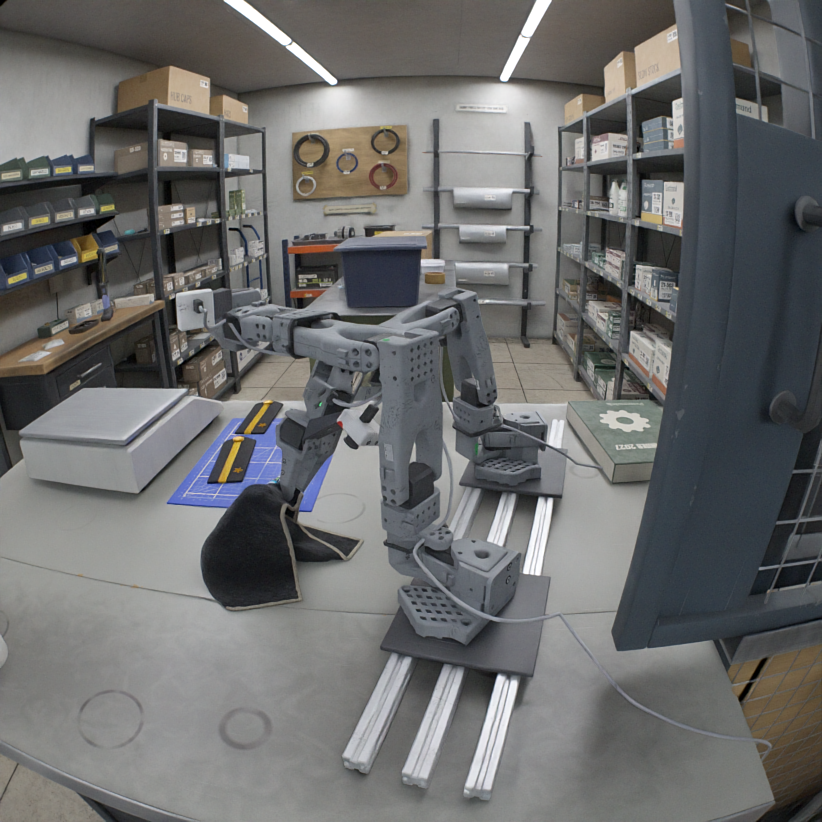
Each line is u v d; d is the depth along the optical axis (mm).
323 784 344
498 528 634
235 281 4730
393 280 2031
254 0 1917
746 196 277
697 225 281
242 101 4161
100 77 2108
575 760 360
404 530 476
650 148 2225
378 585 574
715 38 223
